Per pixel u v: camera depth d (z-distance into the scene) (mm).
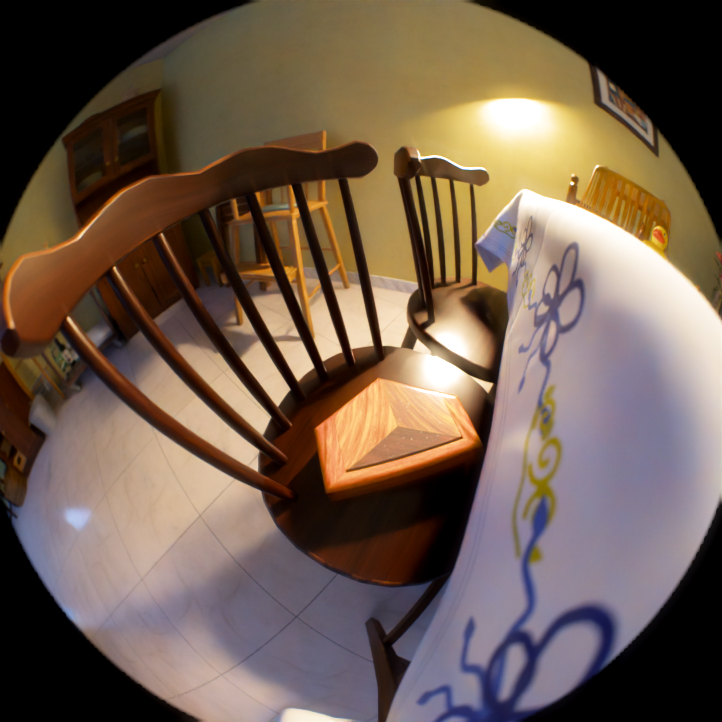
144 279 1077
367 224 1132
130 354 1071
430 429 262
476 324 490
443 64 326
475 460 293
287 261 1460
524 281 224
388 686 96
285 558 517
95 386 884
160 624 227
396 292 1380
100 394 847
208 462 160
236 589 425
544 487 69
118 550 365
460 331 472
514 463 108
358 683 229
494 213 858
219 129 736
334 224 1180
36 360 446
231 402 867
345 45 302
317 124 729
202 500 602
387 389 300
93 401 808
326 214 983
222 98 542
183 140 759
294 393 348
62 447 544
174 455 694
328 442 253
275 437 319
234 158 156
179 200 135
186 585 387
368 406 283
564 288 105
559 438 74
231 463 180
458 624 60
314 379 388
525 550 59
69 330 57
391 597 446
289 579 474
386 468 233
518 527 73
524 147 536
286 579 473
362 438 256
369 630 325
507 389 177
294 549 538
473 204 485
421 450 248
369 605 431
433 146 712
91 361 74
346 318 1206
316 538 232
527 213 237
